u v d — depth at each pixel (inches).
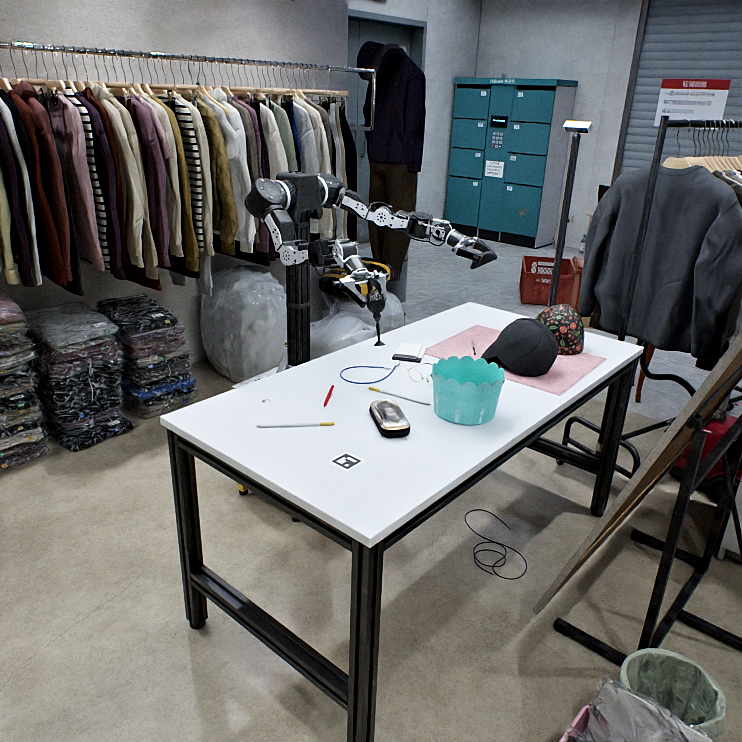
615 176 261.43
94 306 127.31
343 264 72.19
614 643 76.14
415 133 158.53
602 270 102.30
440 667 72.12
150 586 82.29
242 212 123.66
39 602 79.13
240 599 68.65
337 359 81.54
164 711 65.90
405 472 57.67
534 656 73.98
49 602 79.19
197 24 126.60
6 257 93.26
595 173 265.68
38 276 97.22
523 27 269.17
